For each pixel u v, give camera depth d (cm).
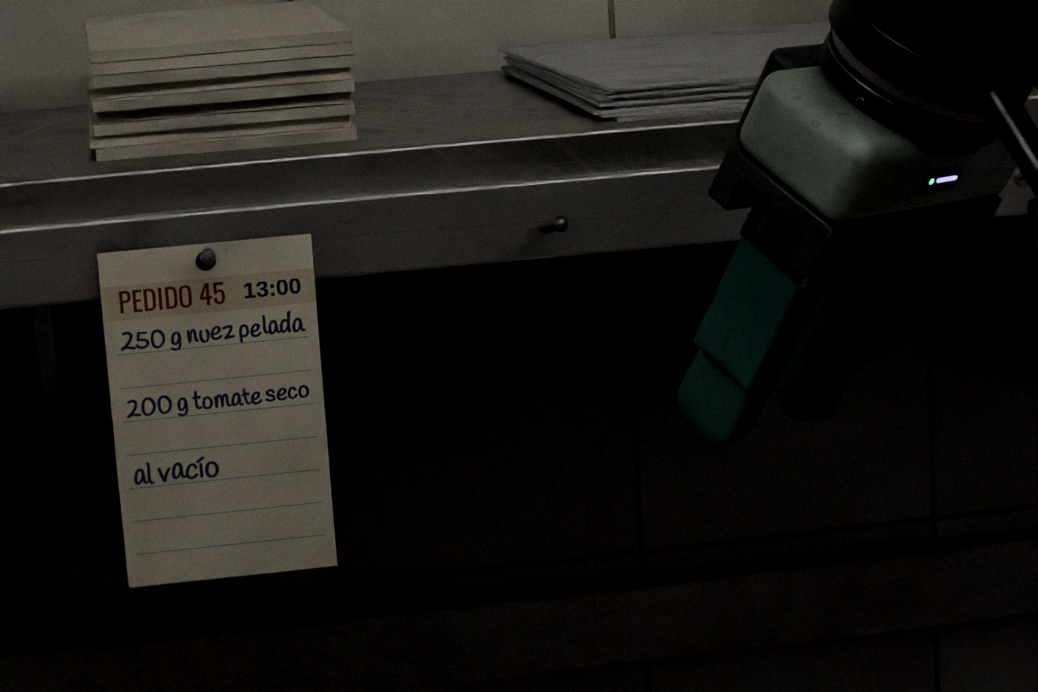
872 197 83.5
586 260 127.5
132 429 97.3
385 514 128.0
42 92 121.3
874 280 90.2
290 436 98.5
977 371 132.2
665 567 131.1
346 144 101.1
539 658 128.5
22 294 97.1
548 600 128.0
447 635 127.4
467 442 128.1
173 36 104.8
